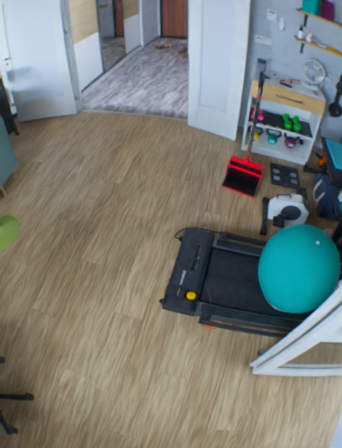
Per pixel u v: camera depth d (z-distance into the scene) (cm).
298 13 172.6
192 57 241.0
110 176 258.7
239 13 181.6
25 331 168.1
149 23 493.9
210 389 147.1
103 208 235.2
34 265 201.4
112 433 128.0
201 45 226.4
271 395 140.6
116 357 161.0
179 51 469.2
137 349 164.6
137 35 473.5
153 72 411.9
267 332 159.2
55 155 282.5
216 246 200.8
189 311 170.2
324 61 202.1
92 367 156.0
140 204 237.1
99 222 226.3
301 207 199.2
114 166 267.1
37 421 127.0
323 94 231.1
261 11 186.2
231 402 140.6
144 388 148.5
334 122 249.9
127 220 227.0
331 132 260.7
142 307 182.6
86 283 193.2
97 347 164.7
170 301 171.8
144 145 286.2
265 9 182.9
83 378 150.9
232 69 230.5
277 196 204.9
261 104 266.1
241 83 236.0
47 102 316.1
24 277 194.6
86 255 207.4
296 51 207.1
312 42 184.9
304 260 133.9
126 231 220.5
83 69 344.9
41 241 215.1
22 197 246.1
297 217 207.6
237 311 170.2
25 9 205.4
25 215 232.3
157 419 135.3
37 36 240.5
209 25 206.6
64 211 234.0
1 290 186.6
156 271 199.1
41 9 211.0
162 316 178.6
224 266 191.6
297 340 95.8
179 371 155.4
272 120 252.7
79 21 286.2
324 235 142.2
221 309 171.6
